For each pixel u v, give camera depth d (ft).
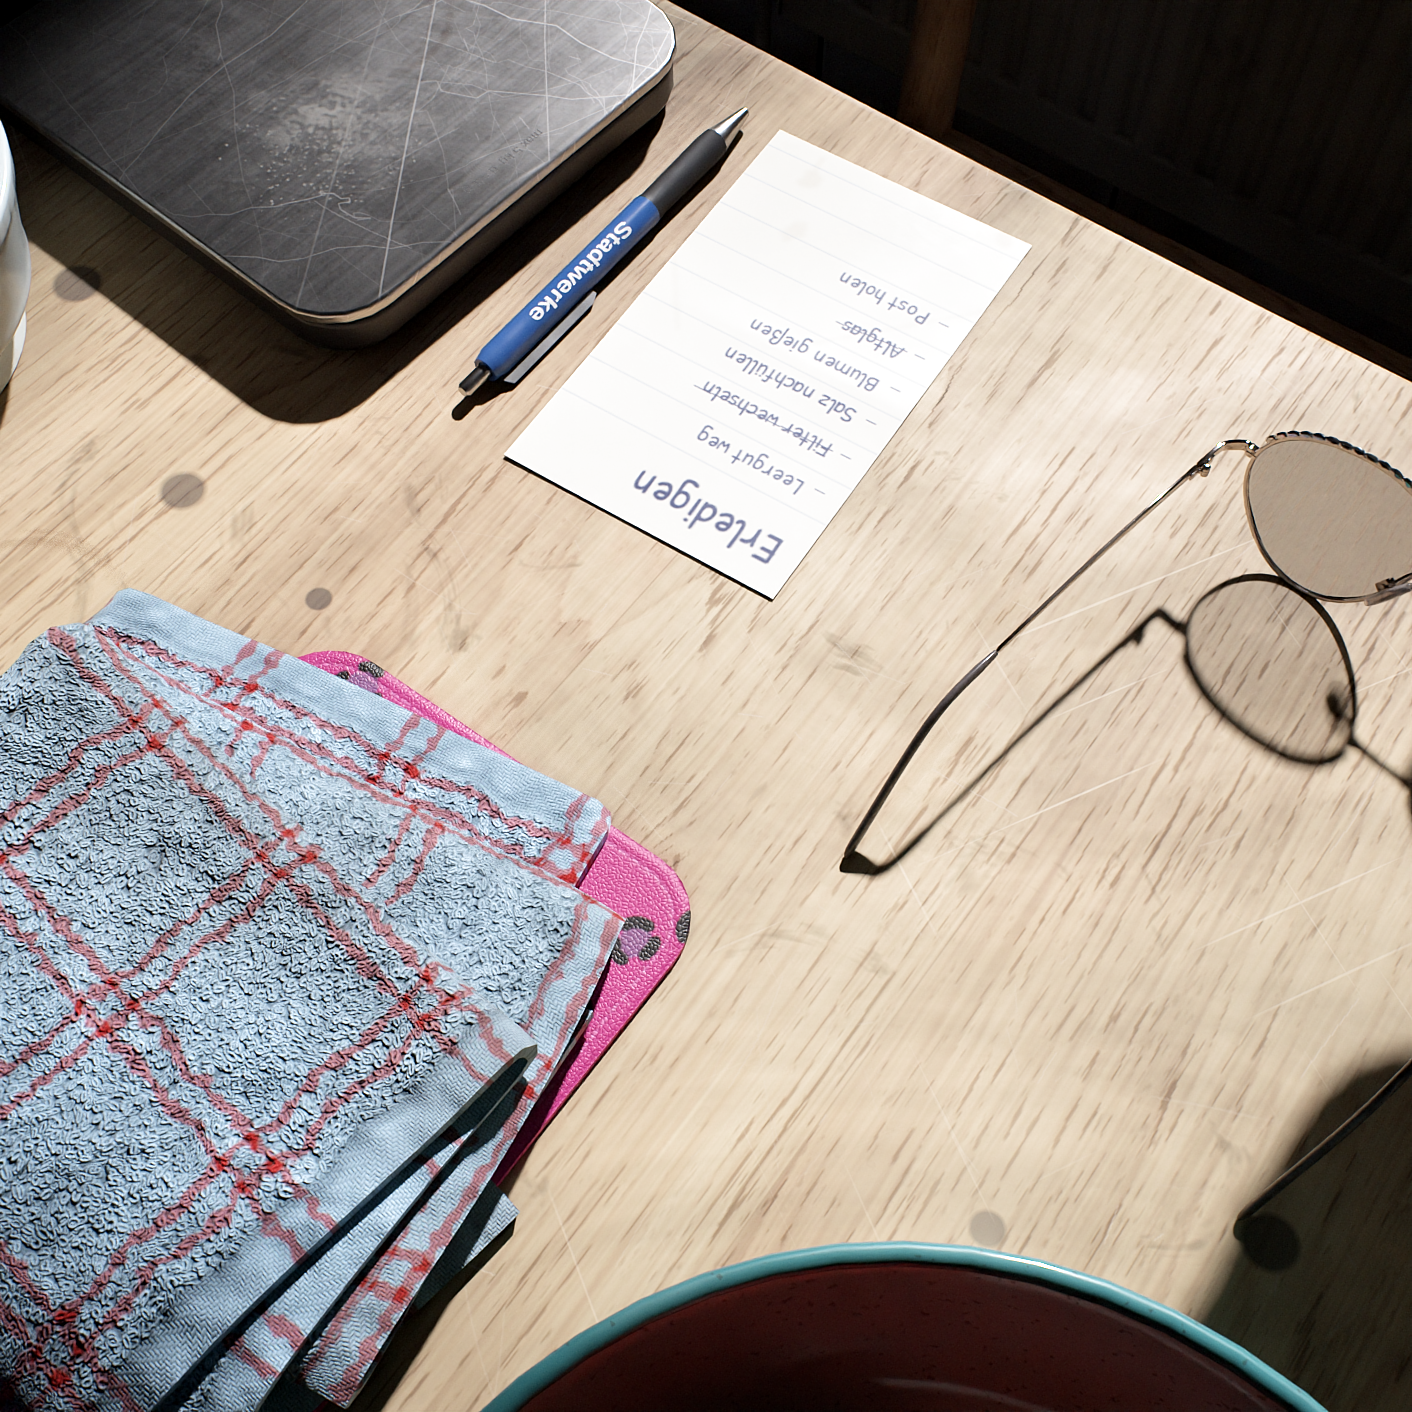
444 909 1.366
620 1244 1.321
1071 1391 1.122
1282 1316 1.297
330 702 1.512
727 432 1.674
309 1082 1.262
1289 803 1.492
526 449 1.664
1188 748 1.516
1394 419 1.681
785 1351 1.119
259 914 1.319
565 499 1.640
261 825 1.349
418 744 1.494
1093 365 1.713
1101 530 1.623
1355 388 1.699
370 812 1.413
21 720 1.377
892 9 4.509
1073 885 1.456
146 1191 1.228
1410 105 3.810
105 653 1.390
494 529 1.624
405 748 1.492
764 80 1.895
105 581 1.597
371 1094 1.257
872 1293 1.070
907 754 1.431
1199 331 1.733
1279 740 1.520
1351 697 1.540
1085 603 1.586
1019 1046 1.392
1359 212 4.084
